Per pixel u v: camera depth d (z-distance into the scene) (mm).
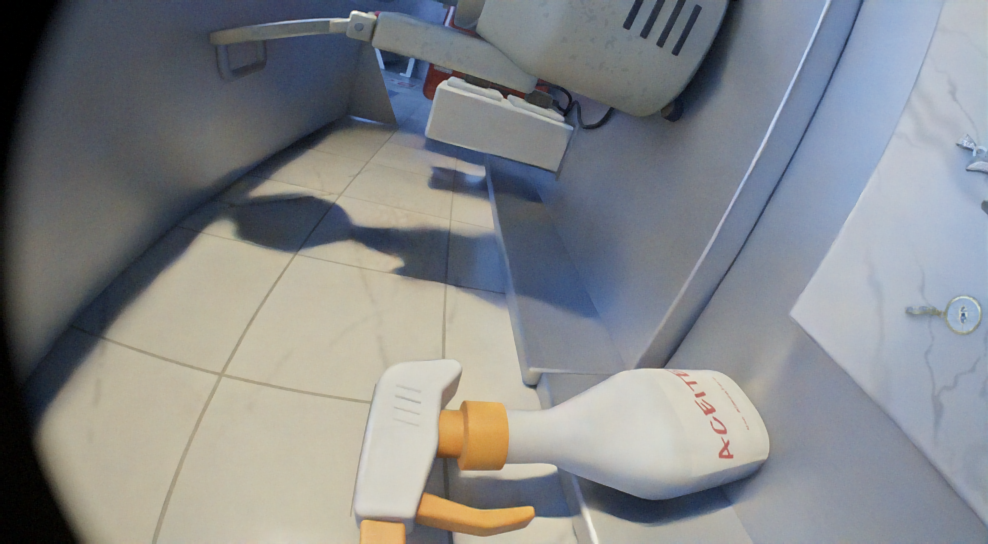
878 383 124
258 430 143
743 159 227
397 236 377
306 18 360
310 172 417
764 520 176
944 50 108
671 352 294
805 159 212
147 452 92
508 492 184
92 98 91
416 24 241
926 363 107
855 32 180
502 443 141
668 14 229
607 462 154
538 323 309
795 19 195
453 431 138
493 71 280
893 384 118
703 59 262
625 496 187
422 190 510
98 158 110
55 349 79
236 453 125
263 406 156
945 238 109
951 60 105
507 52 261
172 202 206
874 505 124
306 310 233
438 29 248
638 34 235
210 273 207
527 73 286
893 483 120
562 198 524
